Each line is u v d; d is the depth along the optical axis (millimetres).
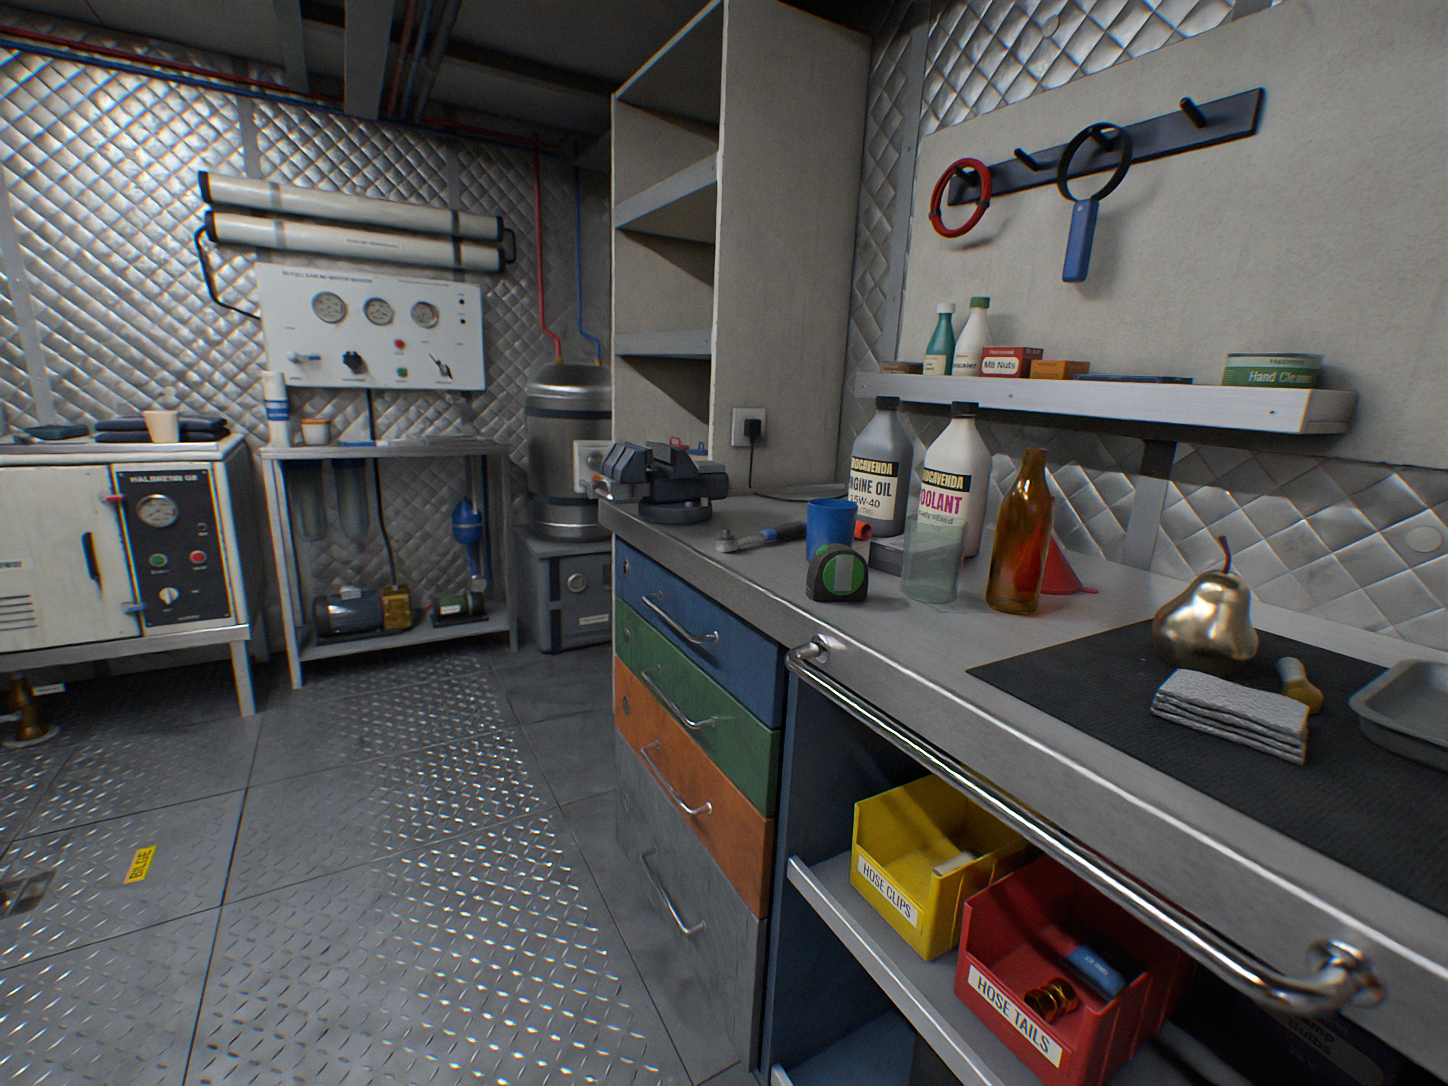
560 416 2474
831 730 870
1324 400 722
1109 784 435
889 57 1361
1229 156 853
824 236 1451
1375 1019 325
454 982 1231
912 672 586
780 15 1281
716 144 1907
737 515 1257
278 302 2185
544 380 2482
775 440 1516
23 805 1645
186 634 1941
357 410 2477
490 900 1421
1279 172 810
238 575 1972
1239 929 374
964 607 802
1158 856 410
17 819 1596
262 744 1945
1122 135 913
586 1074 1082
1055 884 813
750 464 1468
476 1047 1116
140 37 1963
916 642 689
